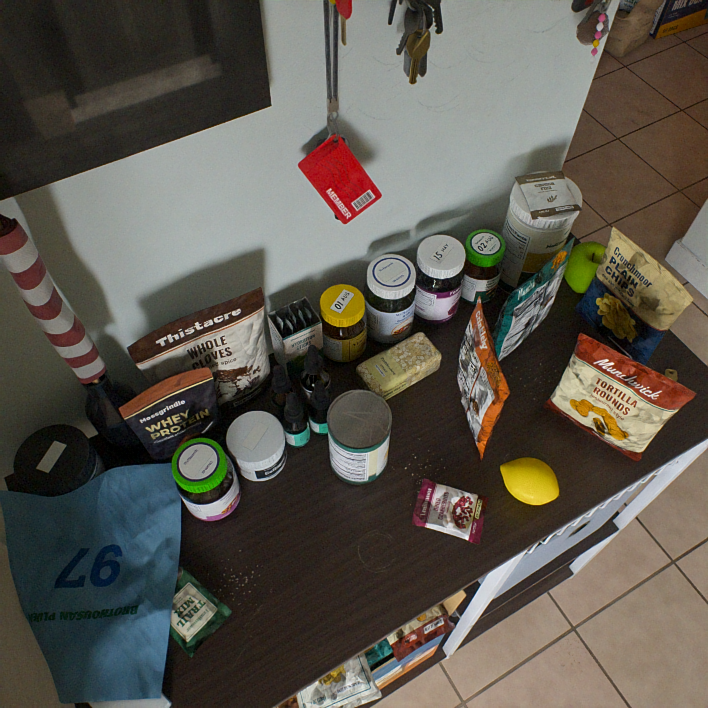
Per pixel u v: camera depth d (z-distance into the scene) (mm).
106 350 819
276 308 932
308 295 948
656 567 1632
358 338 907
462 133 856
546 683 1496
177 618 752
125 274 742
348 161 720
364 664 1107
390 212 901
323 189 731
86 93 532
